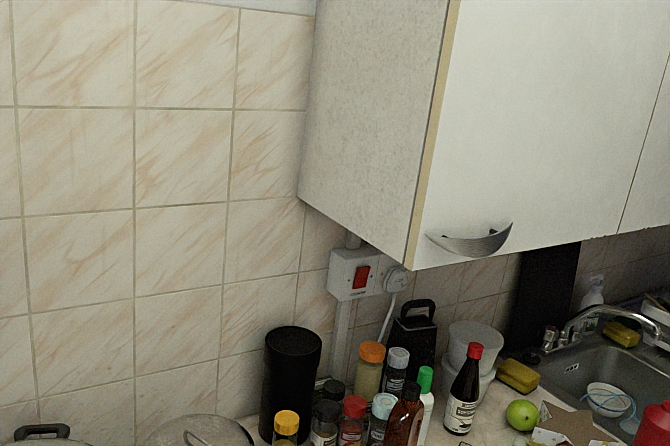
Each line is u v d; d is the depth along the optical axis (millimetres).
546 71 769
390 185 781
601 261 1676
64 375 882
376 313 1220
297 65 915
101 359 908
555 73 780
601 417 1263
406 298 1256
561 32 758
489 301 1432
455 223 776
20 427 849
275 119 927
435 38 684
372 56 789
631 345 1577
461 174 748
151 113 816
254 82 885
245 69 869
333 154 894
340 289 1070
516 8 698
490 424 1192
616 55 843
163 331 952
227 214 942
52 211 788
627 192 999
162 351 965
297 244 1041
